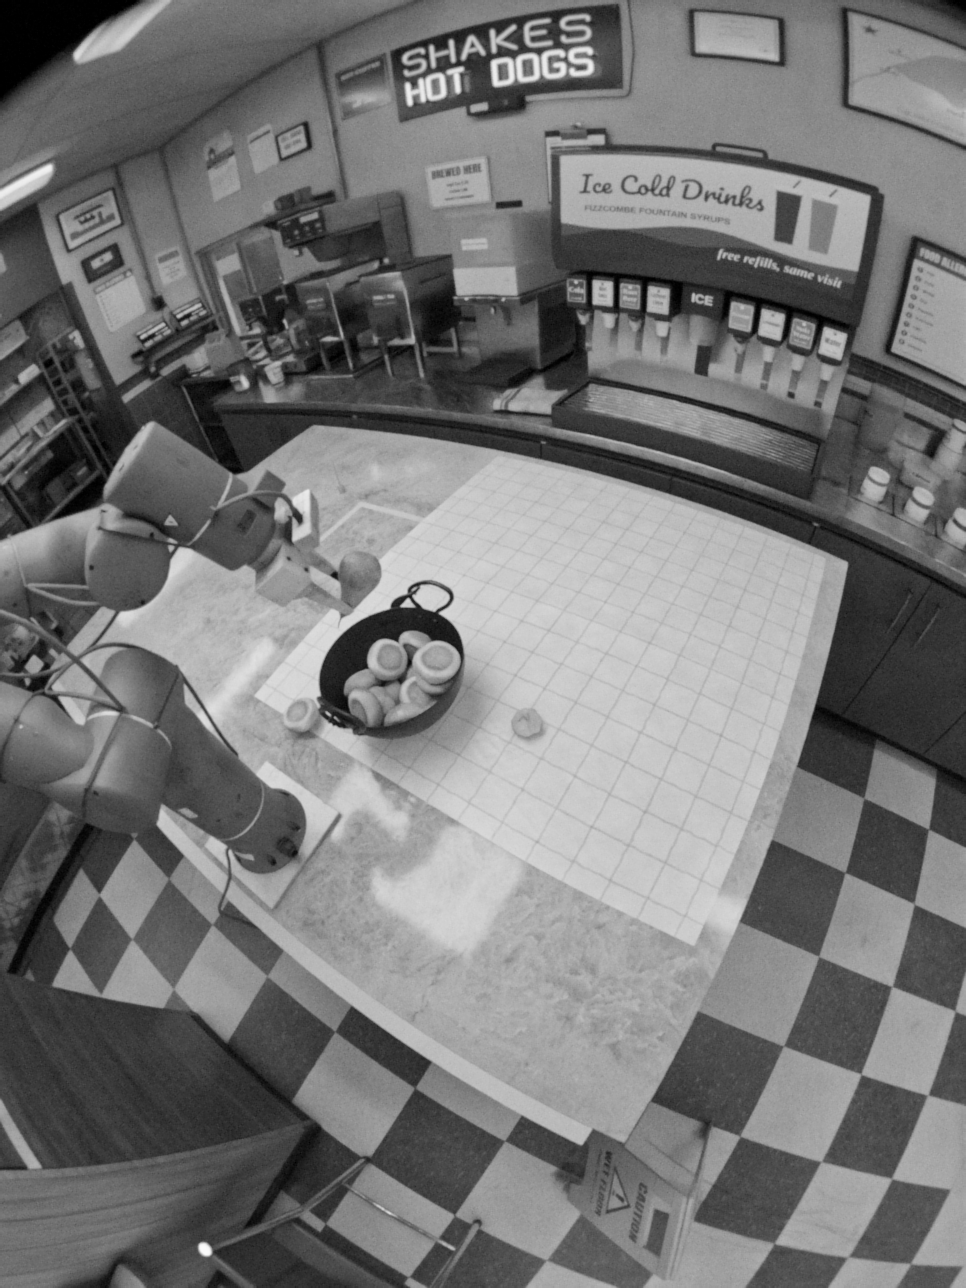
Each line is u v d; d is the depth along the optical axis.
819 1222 0.944
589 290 1.010
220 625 1.096
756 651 0.968
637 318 1.042
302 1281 0.487
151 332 1.836
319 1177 1.101
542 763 0.868
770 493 1.178
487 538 1.172
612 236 0.822
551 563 1.114
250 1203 0.910
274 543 0.526
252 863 0.758
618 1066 0.625
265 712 0.954
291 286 1.649
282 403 1.706
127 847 1.672
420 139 1.017
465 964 0.709
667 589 1.060
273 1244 0.558
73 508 3.479
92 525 0.417
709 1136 1.052
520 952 0.716
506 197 1.213
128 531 0.380
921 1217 0.862
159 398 2.238
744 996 1.361
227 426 1.999
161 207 1.288
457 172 1.143
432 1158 1.155
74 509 3.458
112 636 1.131
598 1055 0.635
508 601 1.060
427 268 1.302
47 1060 0.554
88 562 0.362
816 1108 1.153
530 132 0.929
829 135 0.582
